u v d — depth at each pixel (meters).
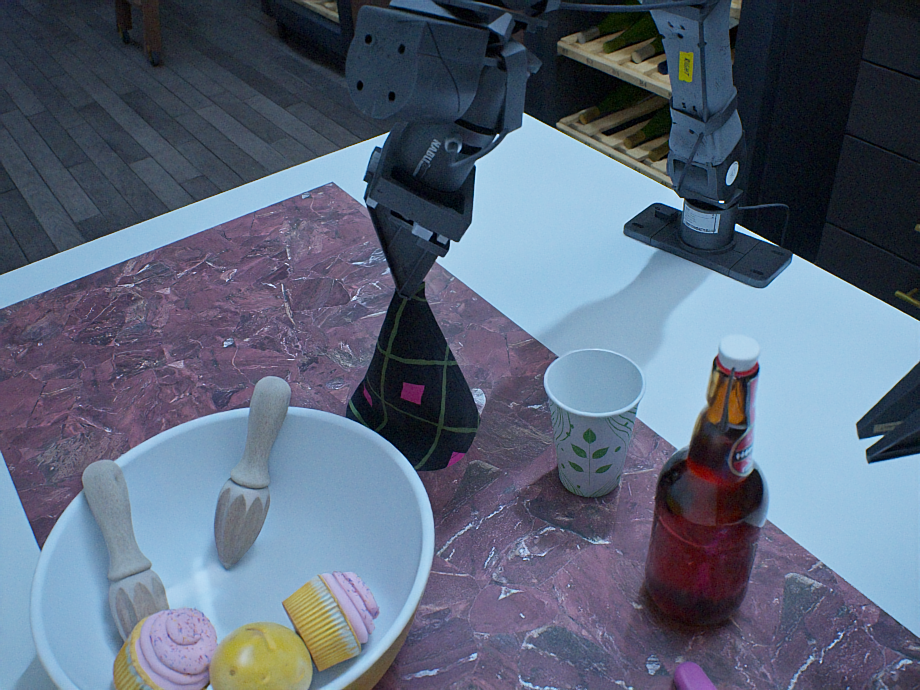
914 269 1.708
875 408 0.550
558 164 1.205
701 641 0.637
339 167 1.237
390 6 0.560
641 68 2.230
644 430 0.806
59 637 0.557
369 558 0.671
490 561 0.704
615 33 2.427
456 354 0.905
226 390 0.883
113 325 0.980
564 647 0.641
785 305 0.937
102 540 0.636
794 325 0.910
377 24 0.529
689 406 0.828
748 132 1.909
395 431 0.815
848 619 0.642
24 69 3.834
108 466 0.616
